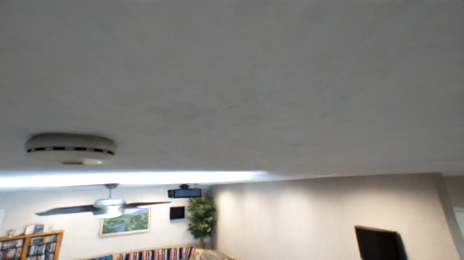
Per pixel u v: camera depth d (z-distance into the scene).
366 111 0.344
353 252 2.642
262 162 1.005
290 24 0.156
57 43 0.171
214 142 0.538
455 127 0.462
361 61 0.206
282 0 0.137
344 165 1.256
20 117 0.328
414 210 2.162
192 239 6.058
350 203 2.688
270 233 3.955
